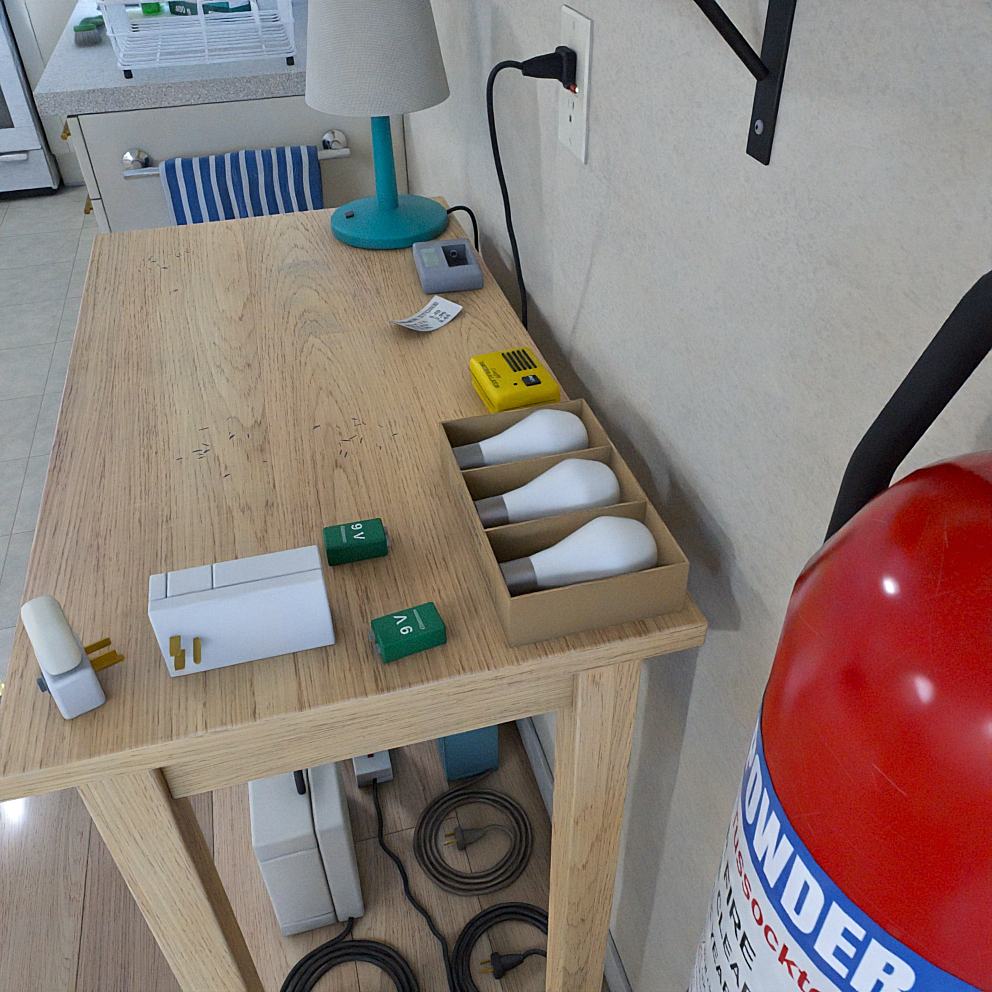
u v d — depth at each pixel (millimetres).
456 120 1272
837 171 459
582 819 784
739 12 521
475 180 1224
